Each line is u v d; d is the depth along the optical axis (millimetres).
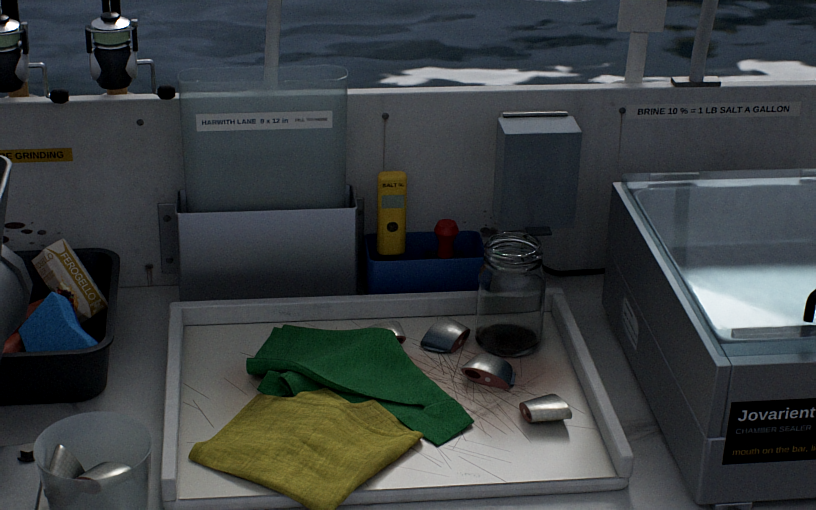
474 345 1716
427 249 1874
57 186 1784
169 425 1509
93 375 1606
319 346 1696
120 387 1652
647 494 1495
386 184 1772
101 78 1673
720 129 1852
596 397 1575
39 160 1765
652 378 1604
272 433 1529
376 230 1863
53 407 1612
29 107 1732
